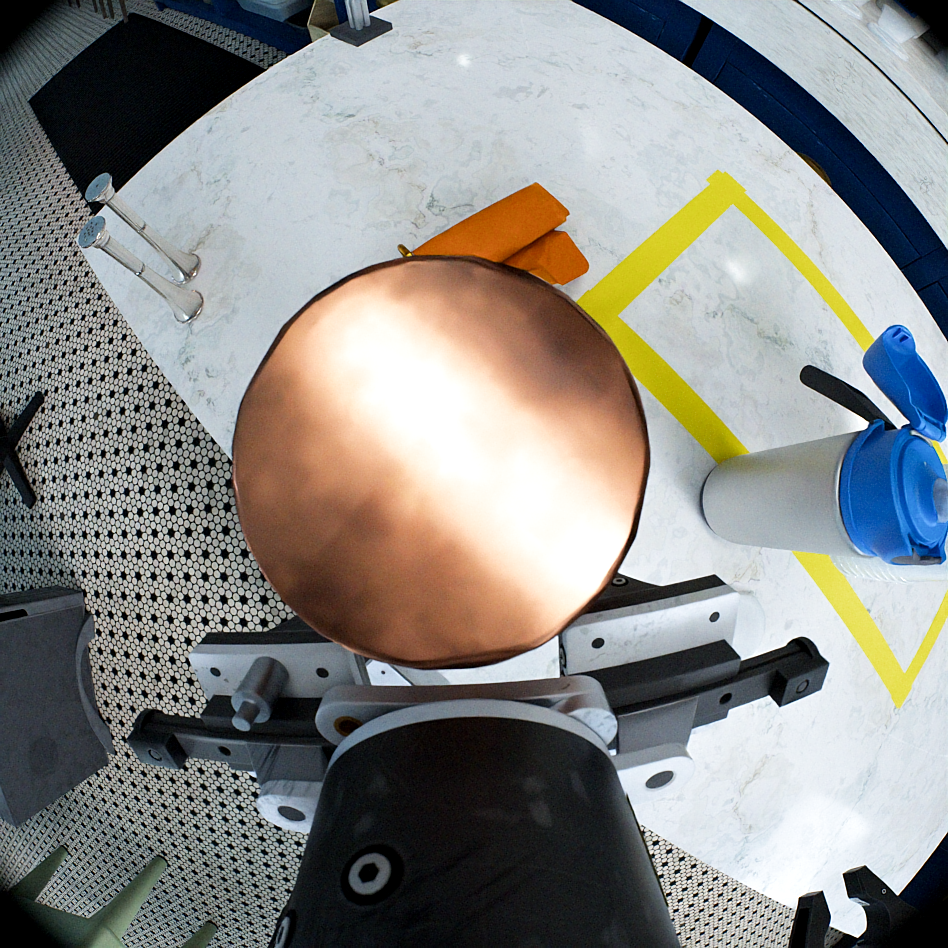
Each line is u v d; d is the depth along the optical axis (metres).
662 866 0.980
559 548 0.065
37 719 0.685
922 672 0.327
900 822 0.307
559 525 0.065
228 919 0.895
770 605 0.328
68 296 1.067
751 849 0.304
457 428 0.066
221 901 0.905
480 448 0.065
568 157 0.358
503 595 0.064
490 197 0.350
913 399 0.172
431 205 0.347
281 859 0.943
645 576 0.326
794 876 0.300
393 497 0.064
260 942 0.889
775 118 0.423
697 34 0.401
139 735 0.076
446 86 0.363
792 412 0.344
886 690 0.324
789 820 0.308
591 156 0.359
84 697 0.887
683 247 0.353
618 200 0.355
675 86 0.378
